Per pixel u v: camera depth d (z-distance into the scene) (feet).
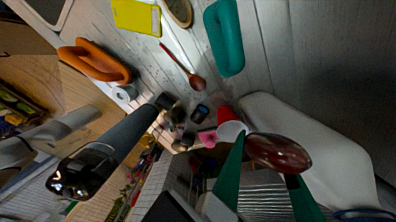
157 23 0.708
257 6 0.597
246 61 0.770
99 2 0.700
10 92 5.168
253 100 0.789
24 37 2.277
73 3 0.725
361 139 0.542
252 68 0.799
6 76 4.897
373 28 0.344
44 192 8.898
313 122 0.438
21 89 5.273
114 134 0.662
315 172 0.344
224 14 0.415
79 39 0.722
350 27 0.393
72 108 1.816
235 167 0.214
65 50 0.631
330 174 0.327
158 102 0.903
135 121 0.822
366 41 0.371
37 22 0.818
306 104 0.807
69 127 1.349
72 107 1.800
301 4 0.514
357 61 0.418
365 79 0.420
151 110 1.032
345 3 0.377
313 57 0.581
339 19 0.411
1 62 4.459
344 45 0.433
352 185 0.303
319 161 0.344
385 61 0.352
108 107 1.671
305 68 0.664
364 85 0.432
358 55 0.407
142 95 1.090
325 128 0.400
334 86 0.547
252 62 0.775
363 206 0.283
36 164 9.285
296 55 0.683
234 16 0.412
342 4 0.385
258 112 0.657
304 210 0.192
